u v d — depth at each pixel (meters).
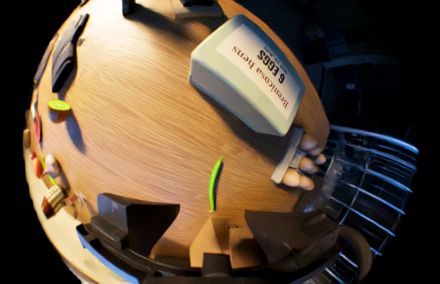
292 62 0.185
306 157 0.216
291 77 0.108
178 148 0.149
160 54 0.108
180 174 0.158
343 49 0.754
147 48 0.098
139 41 0.089
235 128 0.172
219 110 0.156
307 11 0.916
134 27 0.075
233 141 0.176
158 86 0.120
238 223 0.207
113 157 0.115
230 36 0.074
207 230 0.178
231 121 0.167
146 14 0.072
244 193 0.214
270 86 0.100
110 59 0.079
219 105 0.155
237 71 0.085
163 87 0.123
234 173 0.192
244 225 0.206
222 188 0.191
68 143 0.069
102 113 0.096
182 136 0.147
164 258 0.195
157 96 0.123
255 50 0.085
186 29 0.107
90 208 0.099
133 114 0.116
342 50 0.795
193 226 0.192
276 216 0.058
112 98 0.098
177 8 0.078
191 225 0.190
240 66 0.084
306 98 0.224
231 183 0.195
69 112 0.061
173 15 0.090
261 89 0.097
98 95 0.087
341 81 1.672
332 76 1.733
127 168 0.126
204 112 0.150
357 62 0.653
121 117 0.110
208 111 0.151
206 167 0.170
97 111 0.092
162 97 0.125
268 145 0.205
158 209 0.062
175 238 0.186
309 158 0.210
